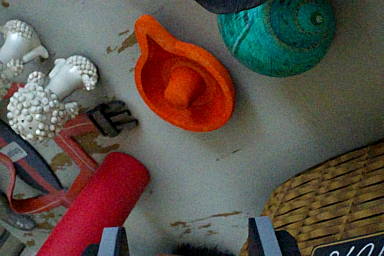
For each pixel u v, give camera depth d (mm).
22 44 381
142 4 322
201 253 524
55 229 409
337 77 295
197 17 310
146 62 334
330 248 258
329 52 285
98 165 503
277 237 147
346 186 304
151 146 436
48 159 544
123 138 446
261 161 385
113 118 417
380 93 289
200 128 357
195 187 453
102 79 398
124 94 399
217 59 317
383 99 291
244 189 422
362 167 303
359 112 307
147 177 467
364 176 293
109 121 418
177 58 335
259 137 366
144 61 331
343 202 288
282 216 337
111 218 422
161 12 320
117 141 454
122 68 377
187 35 325
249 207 439
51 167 556
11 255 2613
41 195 622
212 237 508
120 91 399
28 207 623
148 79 353
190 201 475
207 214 479
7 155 581
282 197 364
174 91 327
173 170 449
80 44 378
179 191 470
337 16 265
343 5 259
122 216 435
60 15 364
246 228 467
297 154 361
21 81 453
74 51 387
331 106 314
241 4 178
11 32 380
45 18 374
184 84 329
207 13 304
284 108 334
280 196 368
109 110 412
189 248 550
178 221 515
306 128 338
